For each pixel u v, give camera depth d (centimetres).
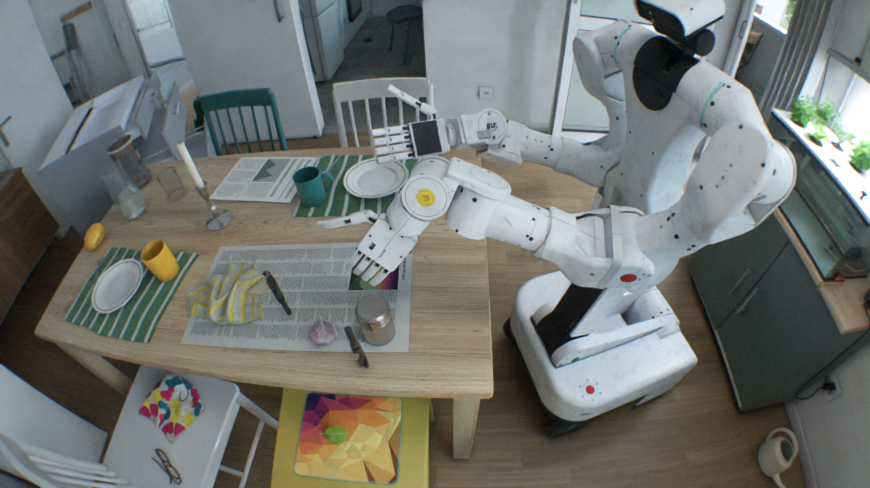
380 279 73.5
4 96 144.3
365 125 285.5
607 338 112.0
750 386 119.2
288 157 126.9
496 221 60.7
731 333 136.5
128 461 81.8
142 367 103.8
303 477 84.8
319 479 84.6
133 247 100.9
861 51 75.6
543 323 118.3
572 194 223.9
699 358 147.7
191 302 86.5
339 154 127.2
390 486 83.9
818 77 94.0
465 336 79.8
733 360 133.0
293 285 89.9
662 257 58.0
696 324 159.5
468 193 58.6
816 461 97.5
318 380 73.5
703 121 48.9
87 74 289.9
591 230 64.2
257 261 95.4
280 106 256.5
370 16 507.8
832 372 100.6
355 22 429.4
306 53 240.6
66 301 86.1
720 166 44.3
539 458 126.5
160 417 91.4
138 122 147.4
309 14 293.8
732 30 186.1
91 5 235.0
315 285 89.8
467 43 227.4
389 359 76.6
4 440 44.8
